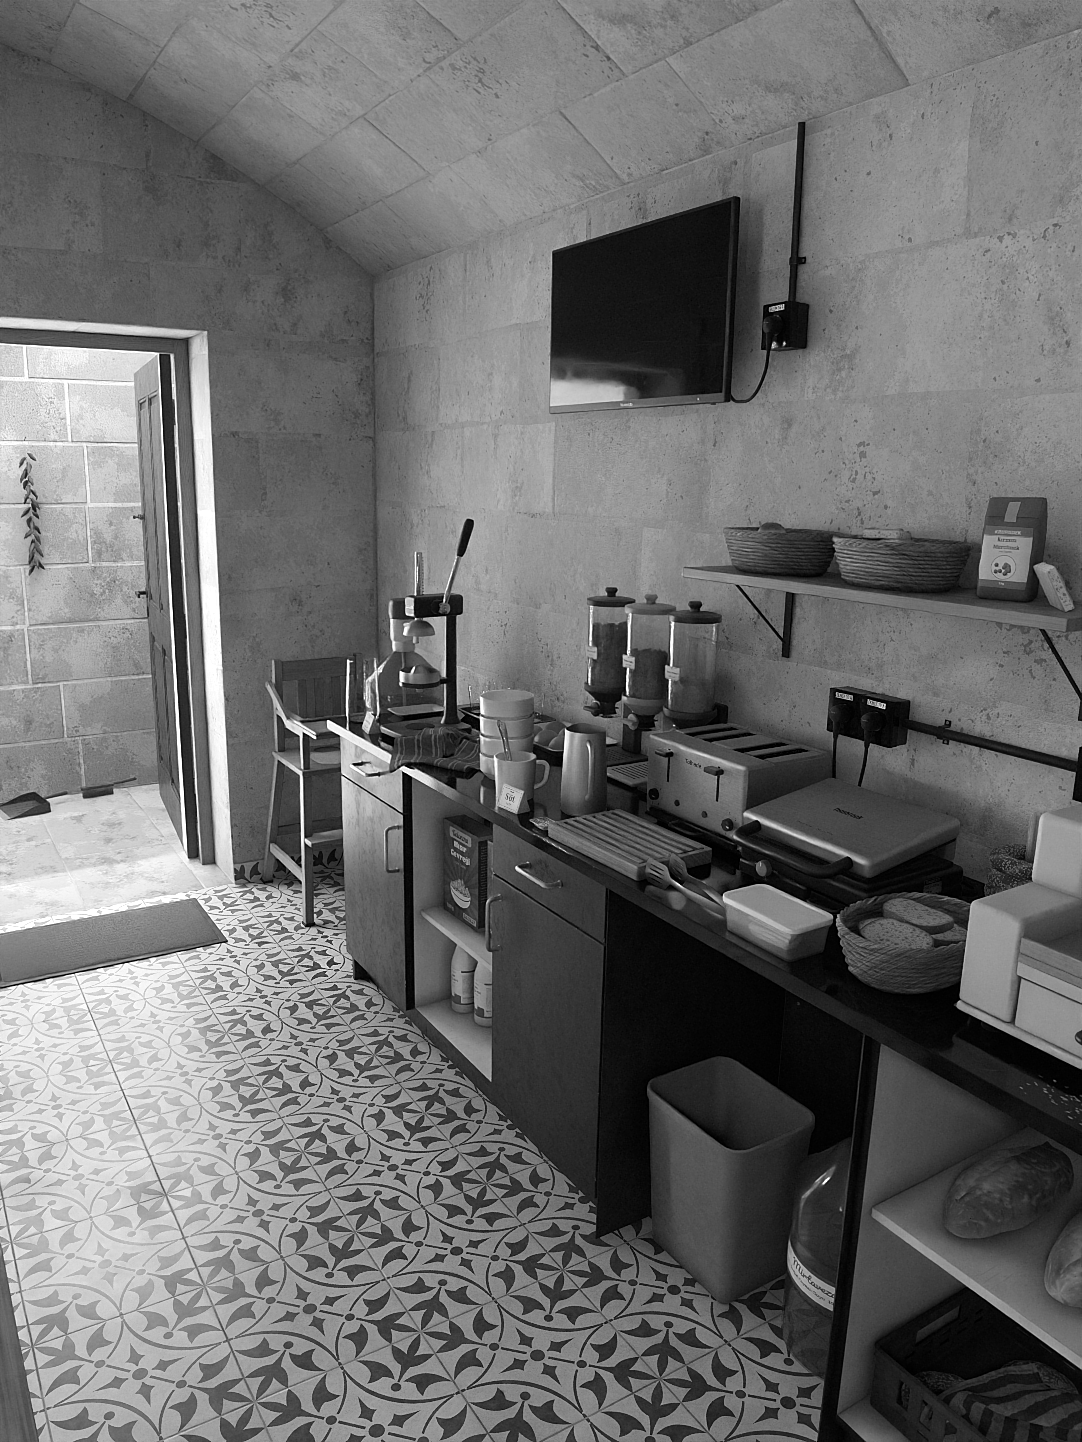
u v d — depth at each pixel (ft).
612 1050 7.215
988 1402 5.491
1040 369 5.892
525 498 10.720
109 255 11.627
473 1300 6.926
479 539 11.619
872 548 6.193
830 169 6.989
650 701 8.414
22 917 12.722
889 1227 5.278
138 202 11.661
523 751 8.270
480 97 8.674
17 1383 3.273
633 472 9.174
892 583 6.175
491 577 11.483
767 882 6.386
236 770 13.635
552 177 9.256
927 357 6.520
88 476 16.753
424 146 9.816
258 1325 6.666
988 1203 5.090
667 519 8.855
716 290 7.597
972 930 4.732
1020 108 5.799
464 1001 9.876
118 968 11.483
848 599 6.266
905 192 6.512
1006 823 6.405
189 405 13.242
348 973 11.504
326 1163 8.302
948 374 6.407
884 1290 5.614
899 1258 5.625
